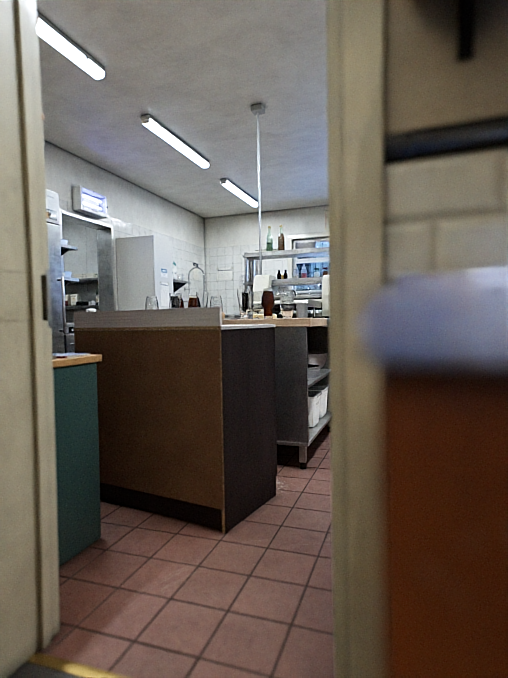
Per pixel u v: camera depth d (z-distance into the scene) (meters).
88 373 1.825
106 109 3.978
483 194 0.740
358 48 0.782
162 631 1.320
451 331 0.213
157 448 2.070
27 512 1.220
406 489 0.249
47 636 1.274
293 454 3.003
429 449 0.244
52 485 1.302
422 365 0.246
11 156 1.179
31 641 1.238
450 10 0.747
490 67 0.731
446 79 0.752
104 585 1.558
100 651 1.250
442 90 0.755
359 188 0.790
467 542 0.240
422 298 0.217
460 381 0.238
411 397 0.246
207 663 1.196
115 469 2.211
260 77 3.500
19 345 1.195
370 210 0.786
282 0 2.685
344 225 0.802
